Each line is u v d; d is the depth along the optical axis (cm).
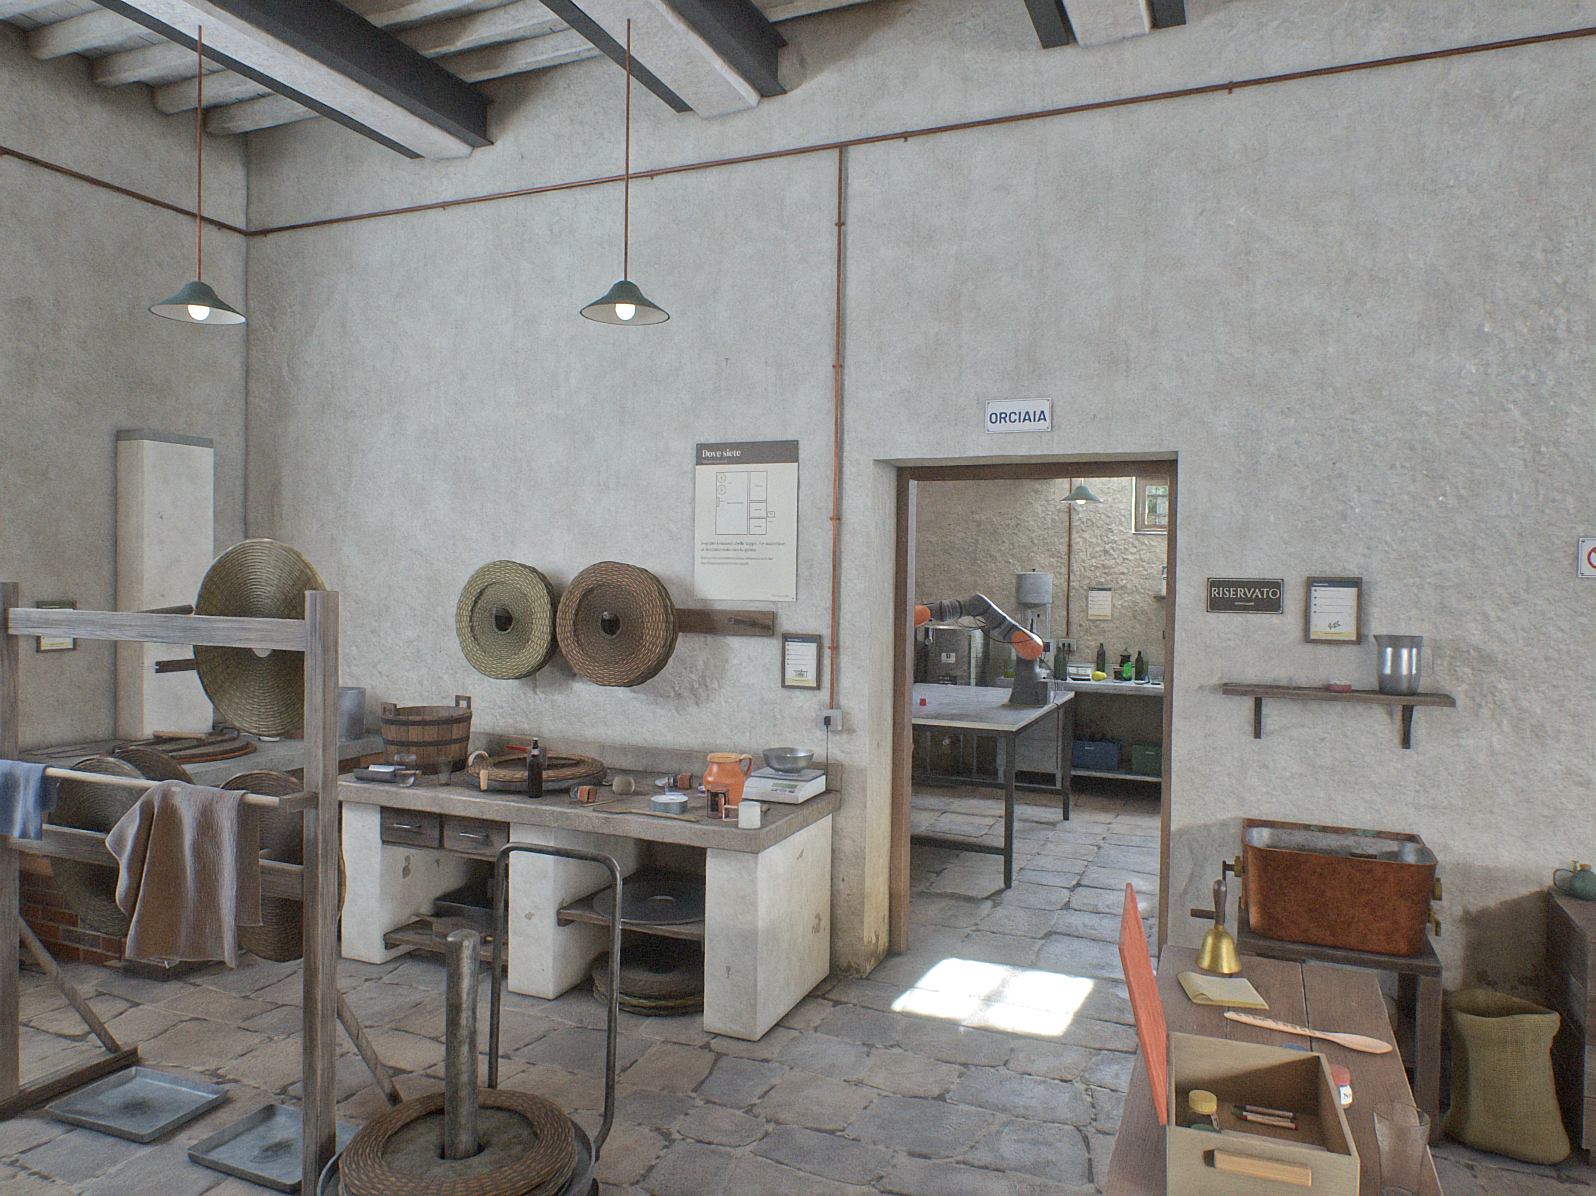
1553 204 359.9
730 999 399.6
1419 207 375.2
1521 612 364.9
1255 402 396.5
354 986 442.9
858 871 459.8
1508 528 366.1
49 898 471.0
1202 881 405.8
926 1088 362.6
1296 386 391.1
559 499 517.4
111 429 528.3
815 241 463.7
